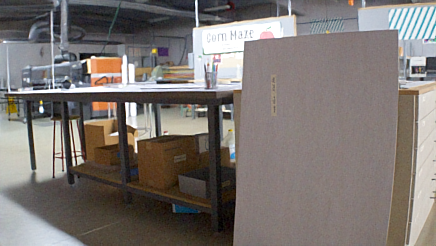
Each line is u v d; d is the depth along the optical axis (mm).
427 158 1698
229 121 8096
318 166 1640
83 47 17273
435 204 2468
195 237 2245
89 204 2879
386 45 1465
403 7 6212
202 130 6882
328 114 1622
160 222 2503
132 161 3396
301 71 1713
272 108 1803
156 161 2622
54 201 2935
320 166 1634
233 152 3386
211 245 2124
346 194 1550
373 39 1501
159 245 2136
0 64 14109
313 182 1651
